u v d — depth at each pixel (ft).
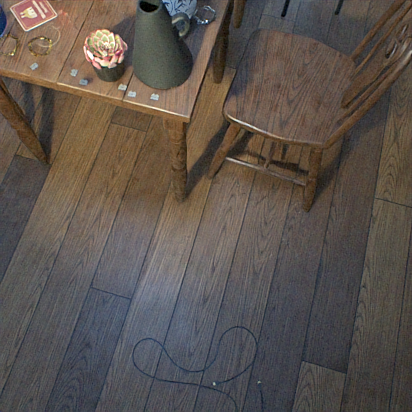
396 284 5.559
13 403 5.010
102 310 5.376
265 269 5.588
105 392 5.068
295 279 5.553
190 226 5.759
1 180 5.921
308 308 5.436
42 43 3.744
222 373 5.163
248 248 5.676
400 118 6.373
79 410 4.999
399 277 5.589
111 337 5.273
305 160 6.115
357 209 5.887
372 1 7.093
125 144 6.140
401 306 5.467
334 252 5.682
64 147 6.105
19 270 5.519
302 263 5.624
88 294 5.437
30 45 3.723
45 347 5.219
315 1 7.069
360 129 6.298
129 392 5.073
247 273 5.566
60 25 3.811
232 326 5.345
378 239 5.753
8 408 4.991
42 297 5.414
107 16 3.855
